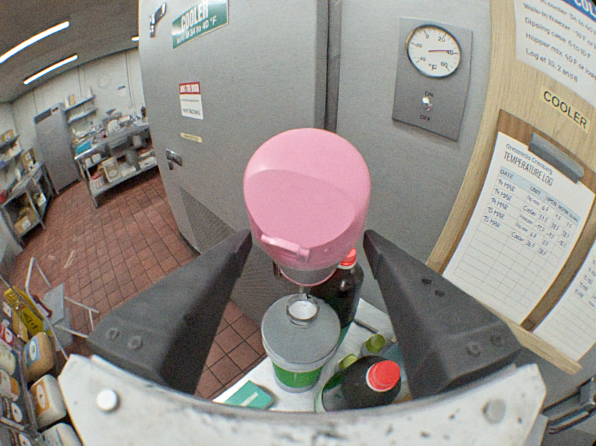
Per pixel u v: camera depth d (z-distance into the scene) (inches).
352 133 16.17
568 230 5.55
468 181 11.04
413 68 10.07
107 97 139.05
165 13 21.29
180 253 76.72
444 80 9.14
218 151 27.98
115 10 45.21
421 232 15.75
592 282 3.70
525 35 3.46
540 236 7.35
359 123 15.32
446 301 2.25
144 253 75.71
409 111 11.85
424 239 15.78
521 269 8.70
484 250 10.61
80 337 43.14
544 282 7.30
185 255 76.05
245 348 50.98
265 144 4.06
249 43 15.71
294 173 3.65
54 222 90.63
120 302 57.28
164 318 2.12
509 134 7.50
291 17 11.90
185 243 80.93
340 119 16.25
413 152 13.48
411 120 12.08
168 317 2.15
